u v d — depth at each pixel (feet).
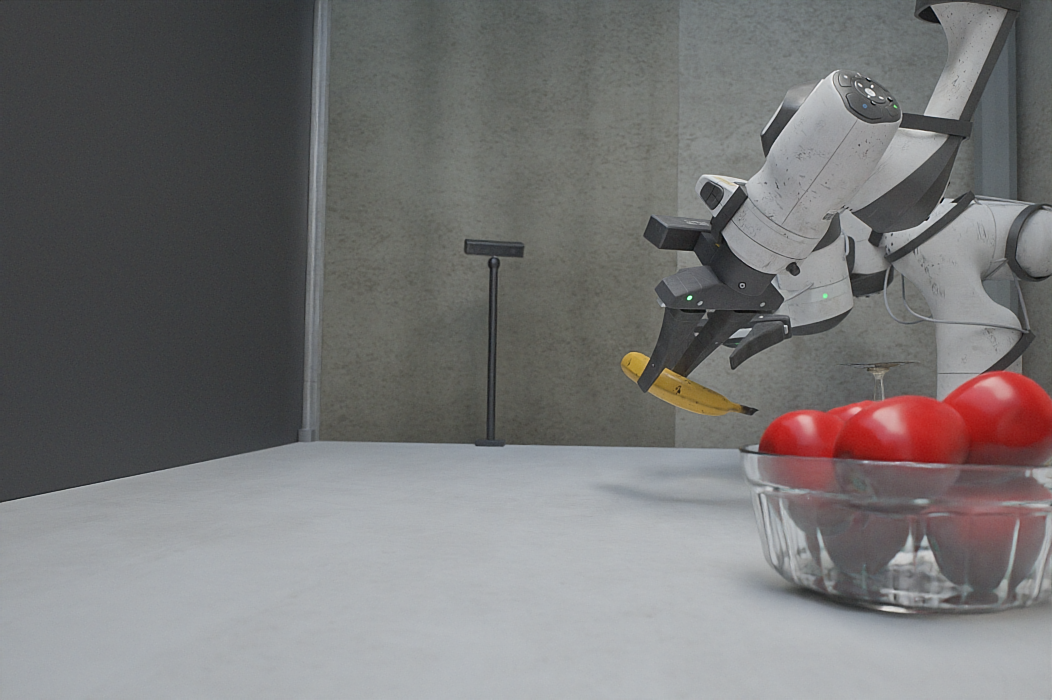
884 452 1.507
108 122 3.422
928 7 2.934
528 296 6.826
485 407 6.798
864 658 1.300
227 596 1.614
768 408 6.733
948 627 1.481
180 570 1.830
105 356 3.431
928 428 1.521
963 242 4.030
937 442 1.510
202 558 1.960
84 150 3.252
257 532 2.320
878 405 1.584
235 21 4.733
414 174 6.886
